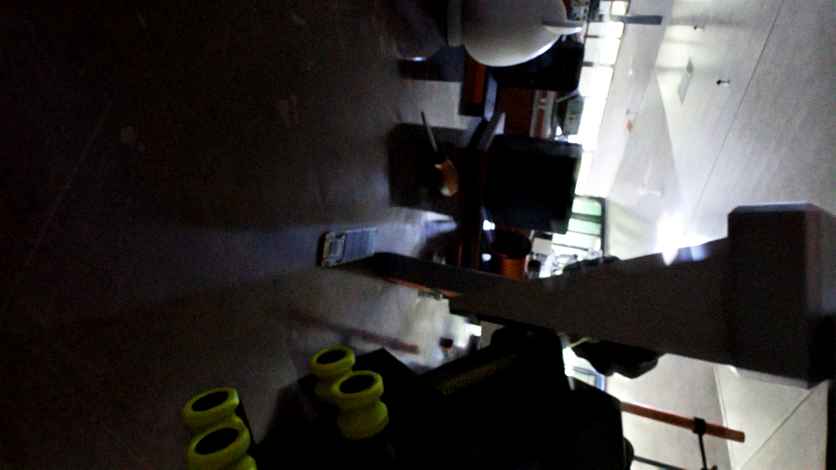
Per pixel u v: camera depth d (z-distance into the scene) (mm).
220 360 189
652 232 8014
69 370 127
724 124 5915
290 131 209
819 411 3002
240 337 200
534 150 649
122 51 126
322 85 229
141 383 152
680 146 7927
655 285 84
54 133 112
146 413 156
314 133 229
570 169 636
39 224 113
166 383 163
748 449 3835
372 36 274
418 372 558
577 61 563
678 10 10238
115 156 129
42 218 113
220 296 182
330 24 226
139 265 143
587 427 106
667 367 5850
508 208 707
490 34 397
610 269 92
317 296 263
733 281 71
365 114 283
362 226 309
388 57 302
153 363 155
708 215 5897
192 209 160
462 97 528
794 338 64
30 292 113
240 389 207
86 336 130
